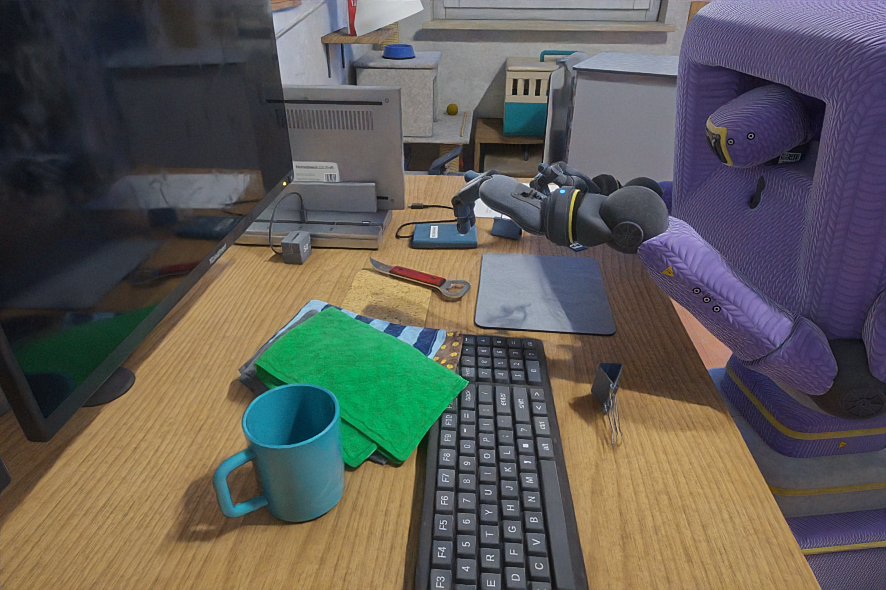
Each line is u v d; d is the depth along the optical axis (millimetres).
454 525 482
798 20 575
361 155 1006
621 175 1968
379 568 468
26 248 351
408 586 454
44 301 367
